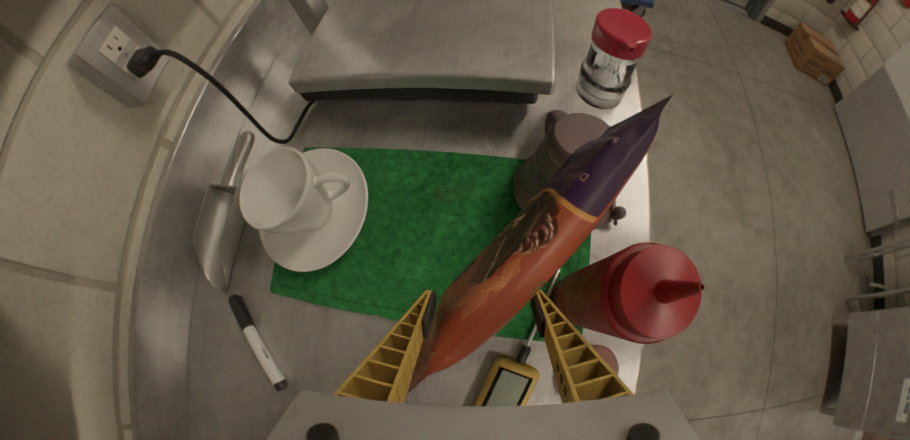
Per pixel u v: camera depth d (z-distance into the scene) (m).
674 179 1.233
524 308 0.305
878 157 0.846
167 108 0.286
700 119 1.295
